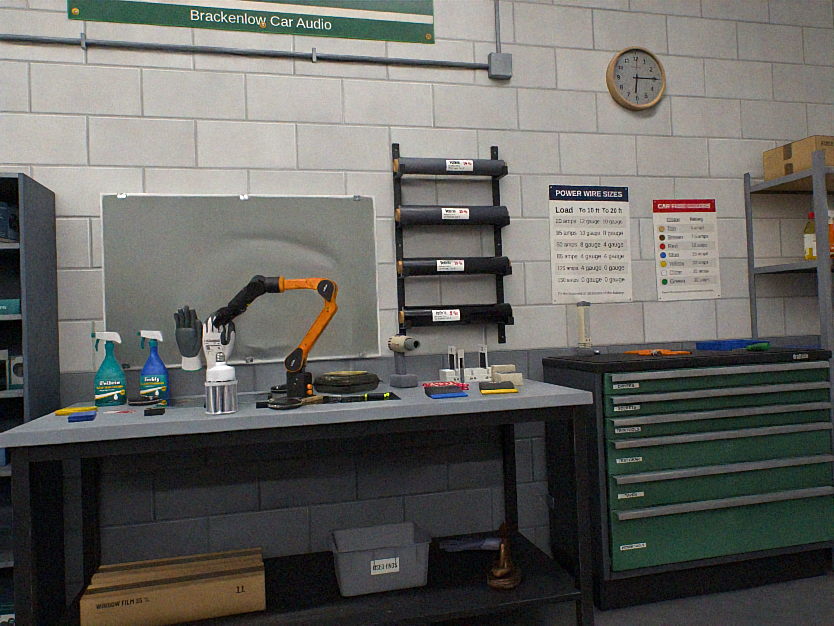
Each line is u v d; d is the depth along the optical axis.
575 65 3.035
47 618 2.248
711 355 2.596
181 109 2.608
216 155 2.635
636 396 2.447
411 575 2.255
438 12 2.881
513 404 2.109
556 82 3.009
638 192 3.095
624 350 3.052
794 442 2.647
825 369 2.694
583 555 2.174
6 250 2.188
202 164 2.621
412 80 2.843
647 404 2.490
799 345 3.213
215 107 2.639
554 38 3.013
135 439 1.857
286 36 2.717
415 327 2.813
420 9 2.856
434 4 2.877
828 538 2.673
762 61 3.288
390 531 2.476
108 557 2.495
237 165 2.654
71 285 2.492
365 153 2.783
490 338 2.894
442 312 2.717
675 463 2.512
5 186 2.273
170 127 2.596
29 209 2.205
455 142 2.882
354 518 2.725
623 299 3.053
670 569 2.515
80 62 2.523
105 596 2.001
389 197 2.802
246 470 2.626
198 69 2.628
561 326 2.978
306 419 1.949
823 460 2.641
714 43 3.222
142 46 2.561
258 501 2.634
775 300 3.264
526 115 2.968
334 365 2.724
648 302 3.090
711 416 2.521
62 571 2.422
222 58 2.652
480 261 2.772
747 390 2.564
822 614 2.405
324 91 2.748
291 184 2.704
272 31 2.699
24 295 2.148
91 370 2.500
